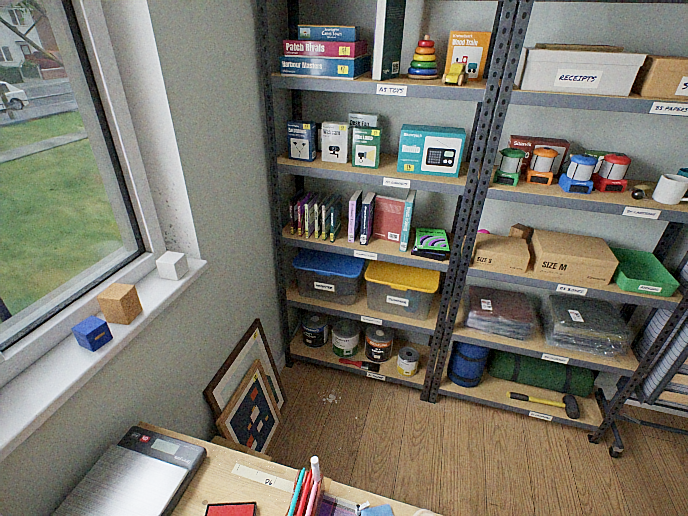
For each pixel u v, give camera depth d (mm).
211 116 1134
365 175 1425
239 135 1304
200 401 1348
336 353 2056
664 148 1376
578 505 1556
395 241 1659
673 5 1179
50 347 855
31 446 749
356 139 1420
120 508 790
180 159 1033
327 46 1251
